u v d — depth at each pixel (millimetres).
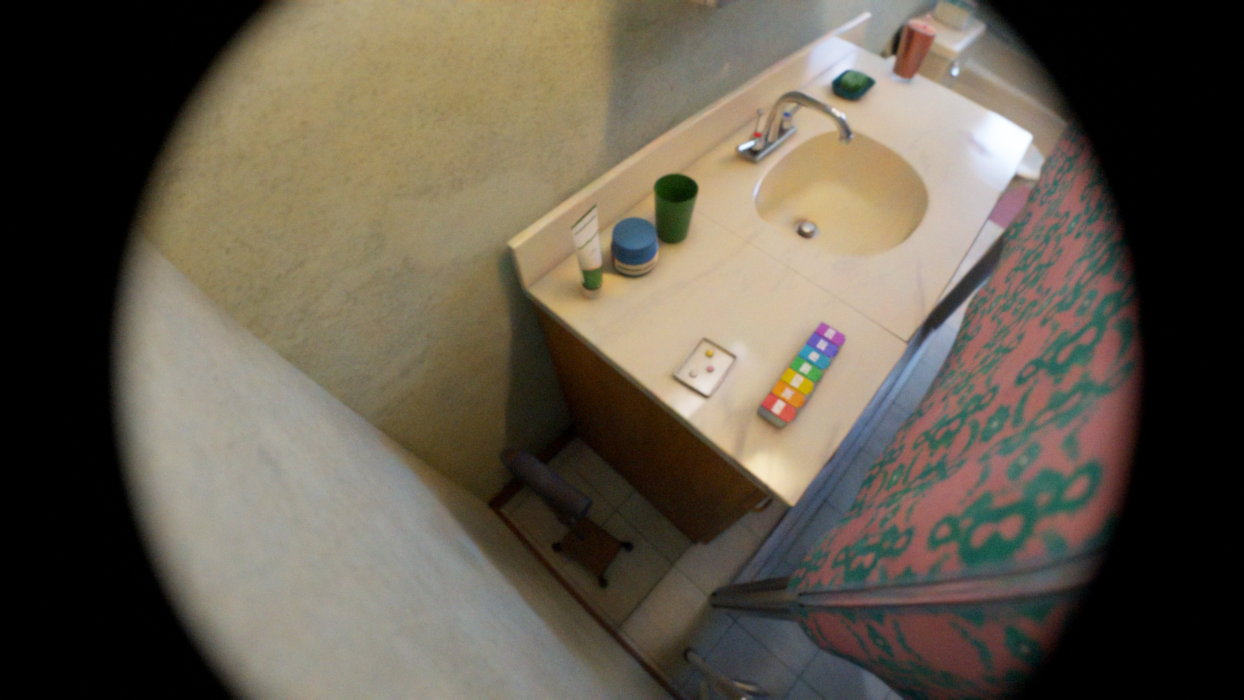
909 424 569
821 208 1048
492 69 489
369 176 463
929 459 418
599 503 1370
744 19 764
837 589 380
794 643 1174
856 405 641
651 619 1215
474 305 728
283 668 136
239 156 350
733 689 620
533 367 1001
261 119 346
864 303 728
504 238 684
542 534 1329
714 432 626
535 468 549
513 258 690
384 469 542
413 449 847
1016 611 185
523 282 736
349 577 242
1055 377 279
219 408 255
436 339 709
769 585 723
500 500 1322
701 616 1216
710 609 1224
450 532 578
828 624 415
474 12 428
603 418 1043
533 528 1337
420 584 332
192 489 169
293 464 300
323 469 348
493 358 862
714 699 959
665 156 809
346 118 405
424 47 416
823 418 633
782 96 822
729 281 752
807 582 460
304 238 449
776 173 938
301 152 393
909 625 282
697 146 868
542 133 608
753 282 751
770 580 743
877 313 718
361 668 179
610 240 801
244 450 246
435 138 494
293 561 203
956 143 947
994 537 214
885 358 678
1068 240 433
